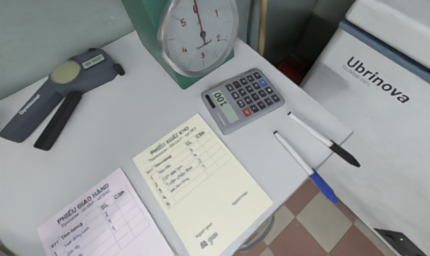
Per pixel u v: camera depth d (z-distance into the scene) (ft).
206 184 1.048
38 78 1.388
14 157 1.147
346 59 1.625
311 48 4.174
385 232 2.632
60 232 0.964
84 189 1.060
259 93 1.240
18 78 1.306
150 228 0.963
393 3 1.226
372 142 1.923
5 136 1.100
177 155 1.120
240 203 1.004
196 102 1.283
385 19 1.246
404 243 2.450
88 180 1.080
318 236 3.043
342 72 1.725
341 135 1.162
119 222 0.978
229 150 1.137
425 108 1.379
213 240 0.936
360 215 2.897
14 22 1.092
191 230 0.956
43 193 1.056
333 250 2.960
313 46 4.105
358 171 2.345
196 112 1.250
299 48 4.428
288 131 1.181
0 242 0.960
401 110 1.518
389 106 1.574
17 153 1.157
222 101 1.211
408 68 1.317
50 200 1.040
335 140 1.150
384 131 1.745
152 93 1.321
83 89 1.297
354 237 3.027
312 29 3.889
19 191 1.063
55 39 1.282
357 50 1.511
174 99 1.296
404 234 2.367
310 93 2.198
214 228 0.957
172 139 1.163
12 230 0.982
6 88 1.302
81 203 1.020
